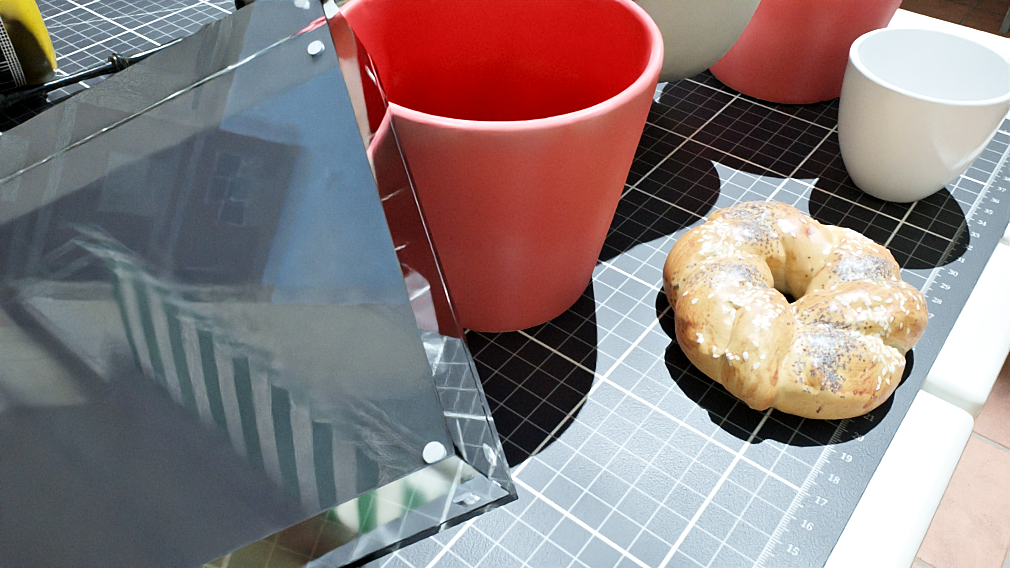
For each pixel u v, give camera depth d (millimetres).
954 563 1020
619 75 284
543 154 226
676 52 353
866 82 321
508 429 263
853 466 254
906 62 358
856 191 360
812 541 235
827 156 380
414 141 226
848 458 256
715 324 267
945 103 305
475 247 254
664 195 356
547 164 229
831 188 361
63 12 484
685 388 276
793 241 293
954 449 263
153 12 485
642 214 346
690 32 345
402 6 289
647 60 255
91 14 482
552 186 237
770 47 390
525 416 267
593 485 248
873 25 380
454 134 219
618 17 280
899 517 244
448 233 251
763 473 251
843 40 381
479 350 288
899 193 344
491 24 305
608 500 244
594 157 237
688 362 285
